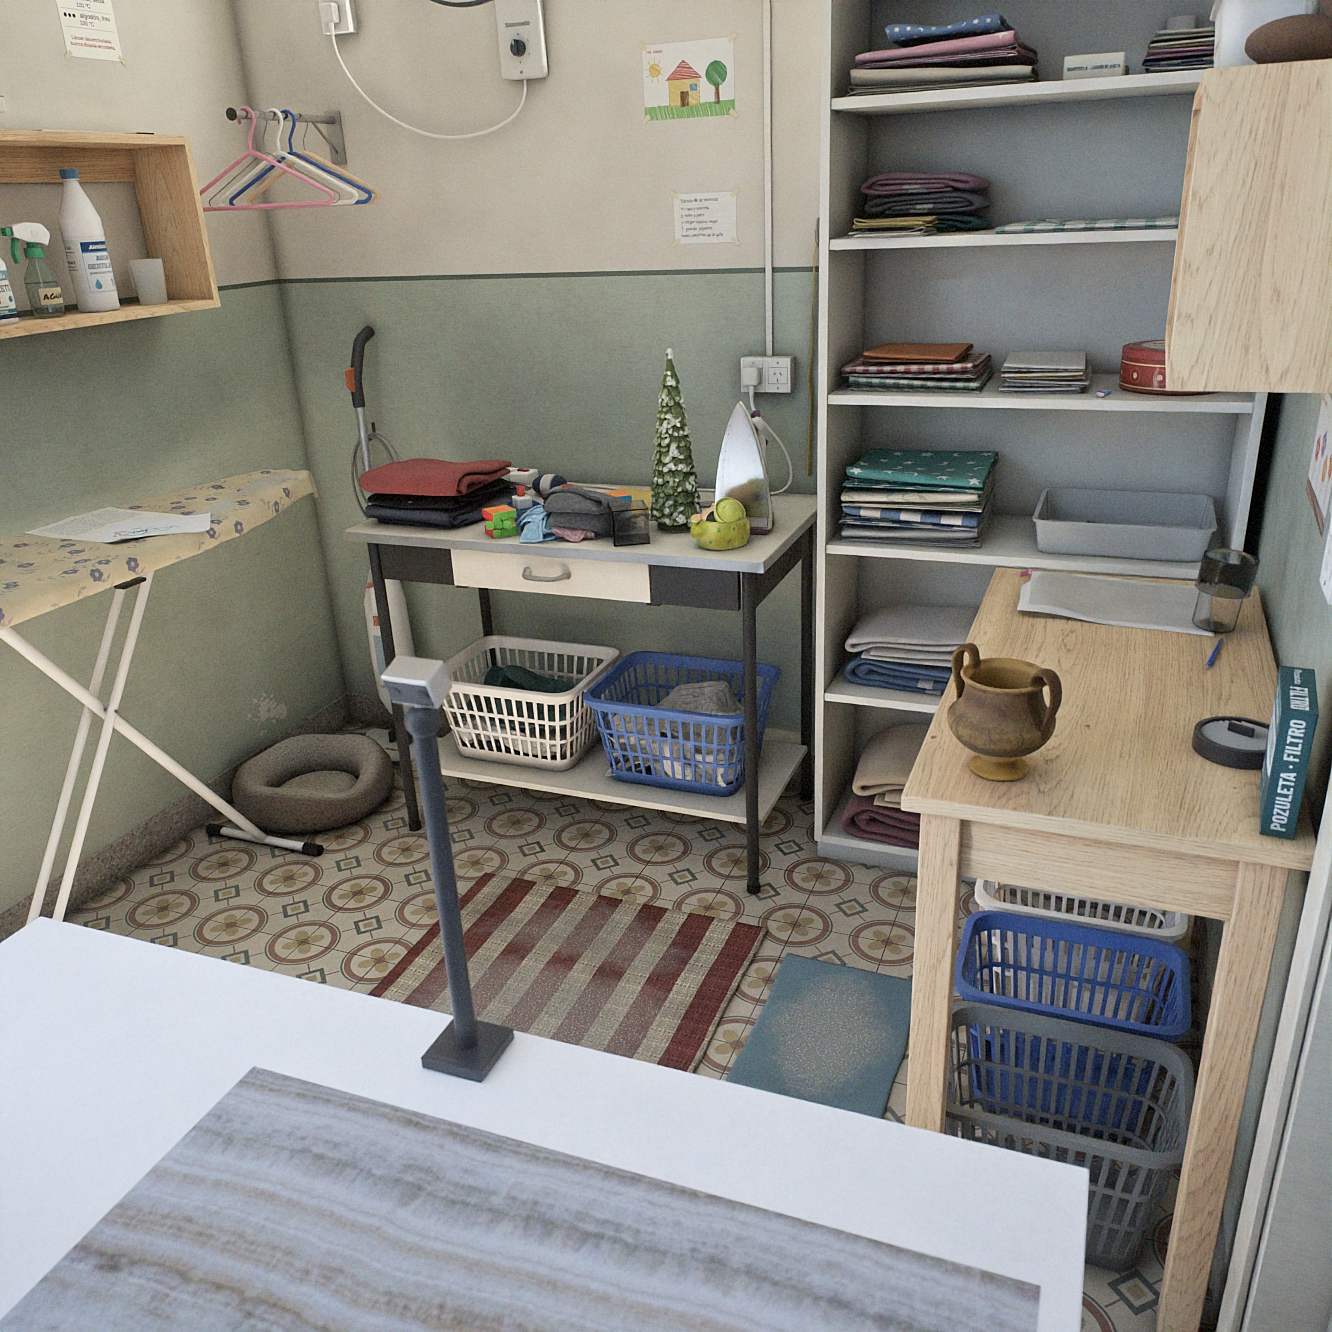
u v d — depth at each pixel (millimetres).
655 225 2617
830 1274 777
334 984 2353
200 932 2546
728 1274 781
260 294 2997
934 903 1423
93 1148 915
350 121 2804
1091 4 2135
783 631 2883
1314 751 1343
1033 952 2078
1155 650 1733
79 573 2079
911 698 2474
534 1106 935
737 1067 2070
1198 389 1181
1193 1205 1447
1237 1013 1326
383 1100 950
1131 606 1909
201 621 2926
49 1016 1070
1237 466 2172
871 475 2332
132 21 2541
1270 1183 1282
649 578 2384
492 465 2671
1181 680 1627
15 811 2479
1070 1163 1578
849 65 2161
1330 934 1139
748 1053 2102
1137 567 2172
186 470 2826
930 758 1442
